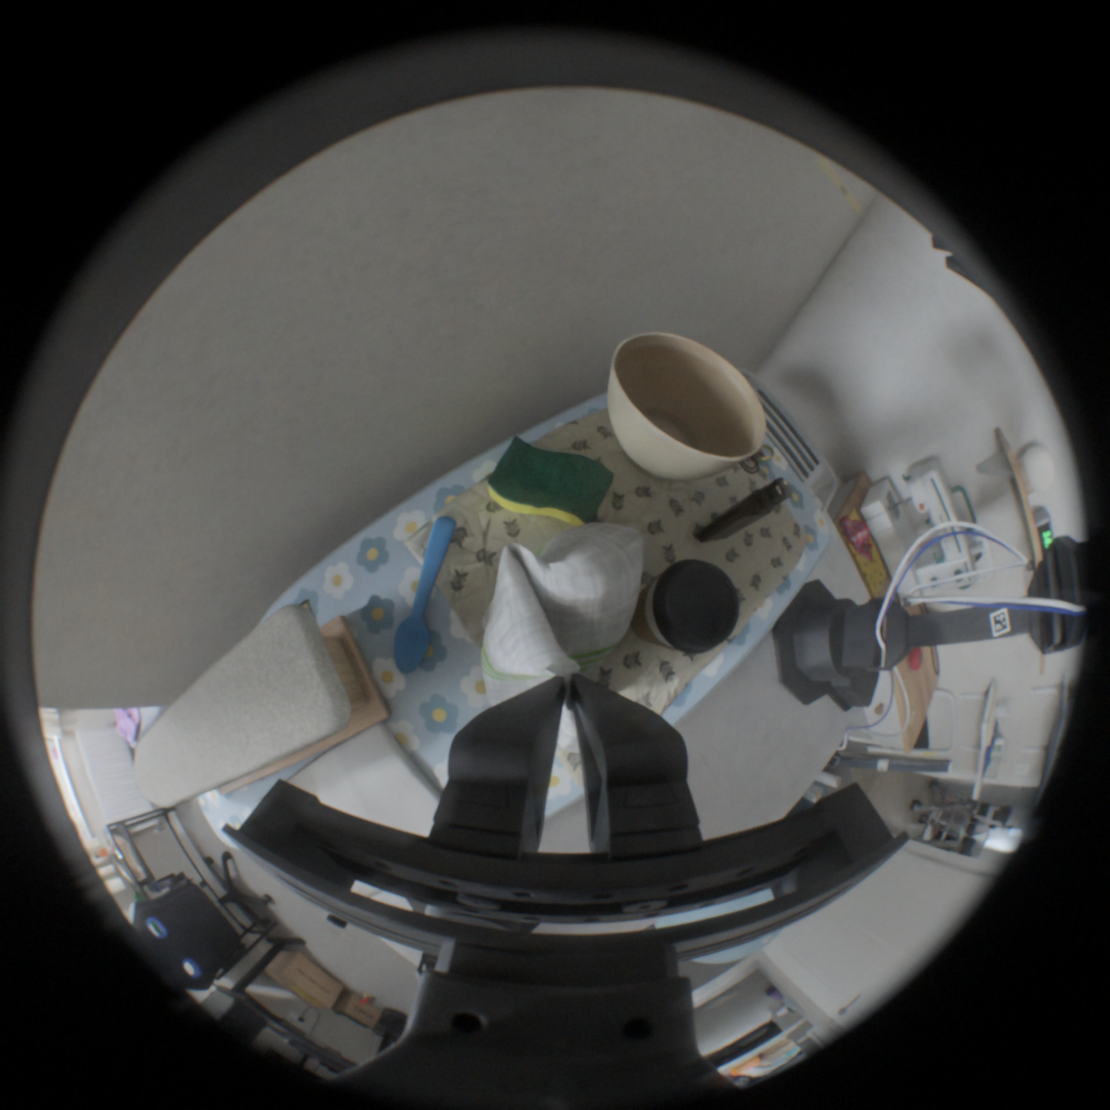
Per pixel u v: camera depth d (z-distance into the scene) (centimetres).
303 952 58.1
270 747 15.2
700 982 63.5
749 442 24.5
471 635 28.0
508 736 6.9
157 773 12.1
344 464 26.0
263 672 16.4
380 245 10.5
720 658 28.6
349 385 19.1
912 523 45.0
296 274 8.8
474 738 6.7
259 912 63.2
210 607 24.7
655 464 26.1
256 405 14.4
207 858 64.9
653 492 32.1
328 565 28.9
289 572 32.6
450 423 31.2
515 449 29.4
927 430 29.3
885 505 42.4
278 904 69.9
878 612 26.4
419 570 29.3
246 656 16.6
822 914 55.7
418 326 18.3
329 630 26.3
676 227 16.9
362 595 28.5
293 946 58.3
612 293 24.4
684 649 18.9
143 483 9.8
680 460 23.5
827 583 41.8
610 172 9.9
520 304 21.3
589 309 25.6
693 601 18.9
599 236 16.6
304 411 18.1
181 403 9.2
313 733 15.9
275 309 9.9
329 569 28.8
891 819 87.3
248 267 6.2
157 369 6.0
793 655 37.9
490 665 21.0
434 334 19.9
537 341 26.9
